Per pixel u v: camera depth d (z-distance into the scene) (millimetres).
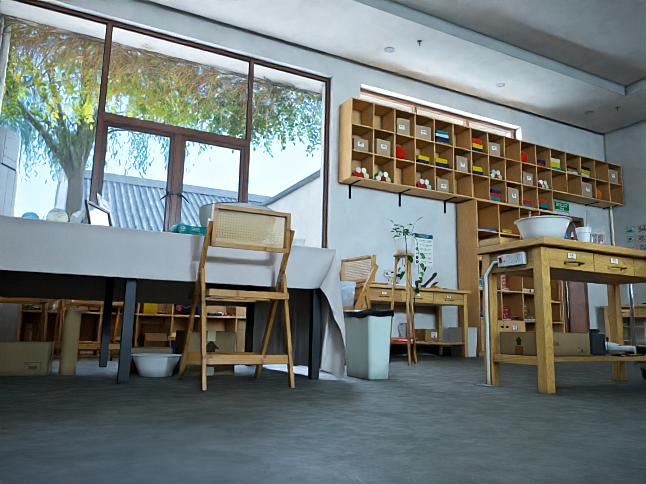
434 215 7074
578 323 8308
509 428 1547
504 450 1250
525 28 6182
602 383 3128
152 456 1119
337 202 6397
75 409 1728
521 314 7067
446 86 7350
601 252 2830
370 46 6364
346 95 6678
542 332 2567
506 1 5690
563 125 8598
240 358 2493
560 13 5881
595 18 5959
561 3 5704
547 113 8170
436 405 2011
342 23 5902
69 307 4624
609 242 8732
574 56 6776
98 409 1739
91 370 3278
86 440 1262
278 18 5833
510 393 2482
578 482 989
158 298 3876
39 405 1798
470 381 3073
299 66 6414
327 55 6628
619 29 6162
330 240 6279
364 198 6588
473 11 5878
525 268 2720
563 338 2716
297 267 2978
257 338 4103
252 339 4053
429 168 6870
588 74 7196
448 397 2273
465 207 7098
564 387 2832
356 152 6318
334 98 6587
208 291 2497
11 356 2821
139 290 3821
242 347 5263
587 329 8166
